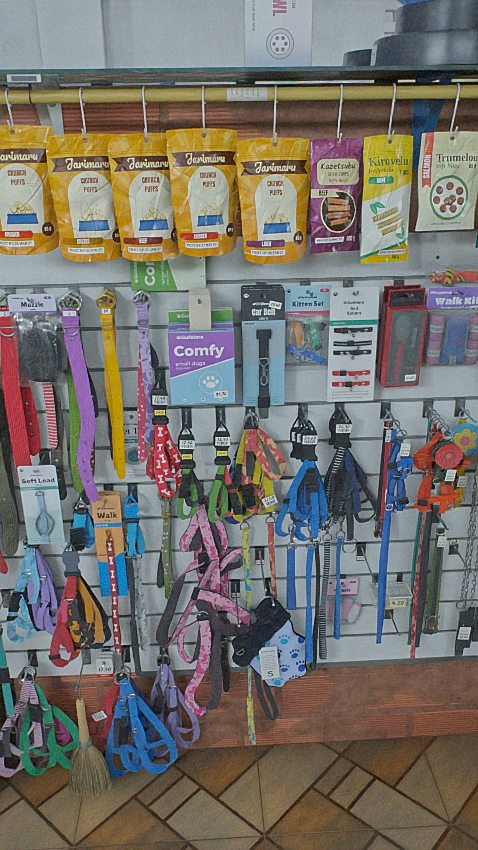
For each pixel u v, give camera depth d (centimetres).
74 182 136.7
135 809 200.9
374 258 146.8
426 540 181.4
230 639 200.3
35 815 199.6
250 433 171.0
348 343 161.5
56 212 138.9
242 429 177.1
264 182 139.6
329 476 176.5
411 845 189.6
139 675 203.5
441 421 168.1
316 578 183.8
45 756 206.7
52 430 169.9
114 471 179.4
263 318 159.4
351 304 158.9
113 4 353.5
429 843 190.1
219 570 185.4
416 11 135.7
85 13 345.1
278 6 130.9
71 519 185.2
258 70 129.6
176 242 144.9
